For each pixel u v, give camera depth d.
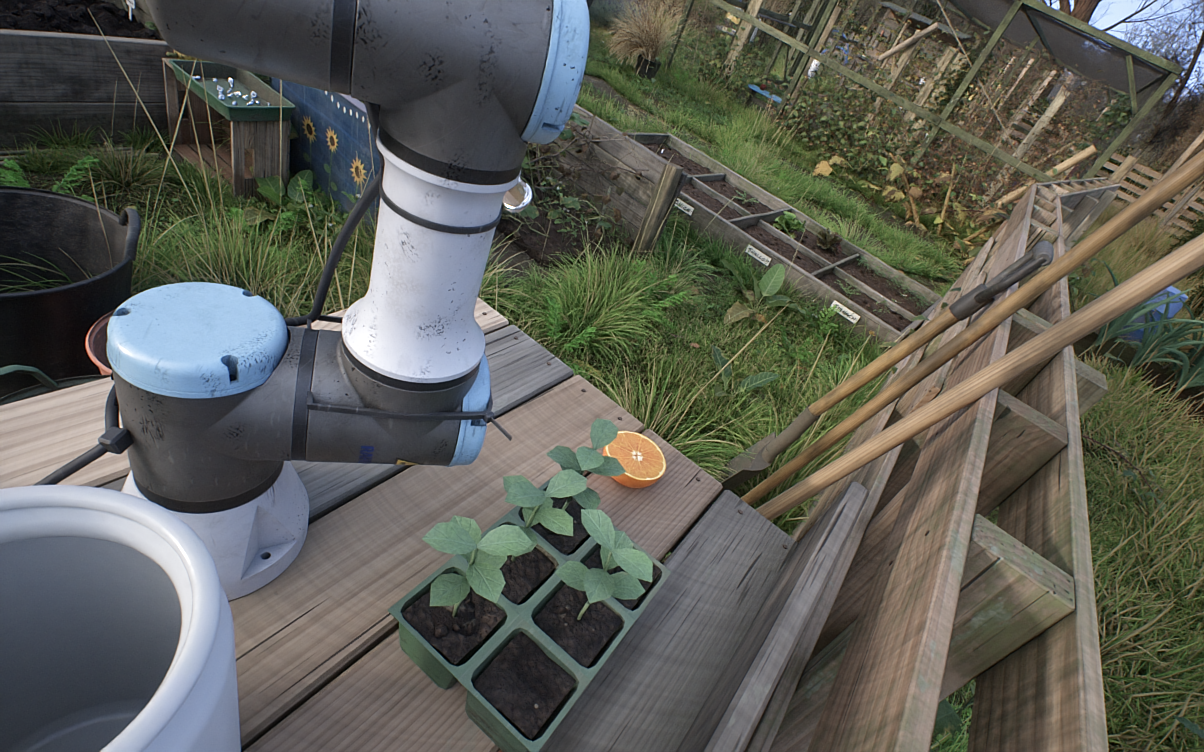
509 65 0.266
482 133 0.283
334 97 2.082
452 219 0.314
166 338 0.335
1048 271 0.902
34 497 0.238
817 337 2.909
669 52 7.195
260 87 2.208
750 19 6.524
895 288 3.559
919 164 5.858
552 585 0.479
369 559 0.498
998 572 0.502
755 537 0.667
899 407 1.774
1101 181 4.610
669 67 7.310
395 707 0.422
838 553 0.530
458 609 0.443
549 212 2.742
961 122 9.231
